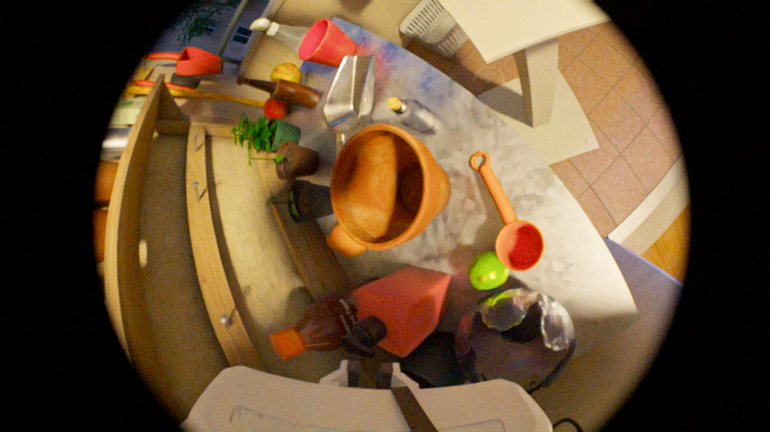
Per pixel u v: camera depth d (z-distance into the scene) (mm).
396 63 344
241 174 494
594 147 706
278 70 459
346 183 292
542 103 625
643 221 579
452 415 86
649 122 487
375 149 275
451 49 1000
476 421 78
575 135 757
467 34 252
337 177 277
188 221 308
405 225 292
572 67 689
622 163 631
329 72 454
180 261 272
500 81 943
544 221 240
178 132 390
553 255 235
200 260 278
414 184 342
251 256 389
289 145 456
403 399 99
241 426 58
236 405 69
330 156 464
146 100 201
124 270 116
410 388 121
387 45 350
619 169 646
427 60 1171
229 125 501
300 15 710
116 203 119
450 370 242
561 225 227
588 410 135
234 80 749
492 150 272
